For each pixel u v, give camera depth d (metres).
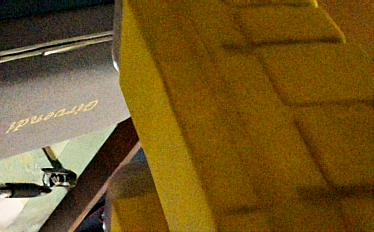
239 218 0.066
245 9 0.091
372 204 0.066
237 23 0.089
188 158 0.073
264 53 0.083
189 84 0.081
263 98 0.078
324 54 0.084
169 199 0.081
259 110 0.076
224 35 0.087
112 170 0.600
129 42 0.094
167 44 0.086
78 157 3.383
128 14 0.093
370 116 0.076
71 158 3.346
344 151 0.072
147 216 0.110
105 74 0.403
